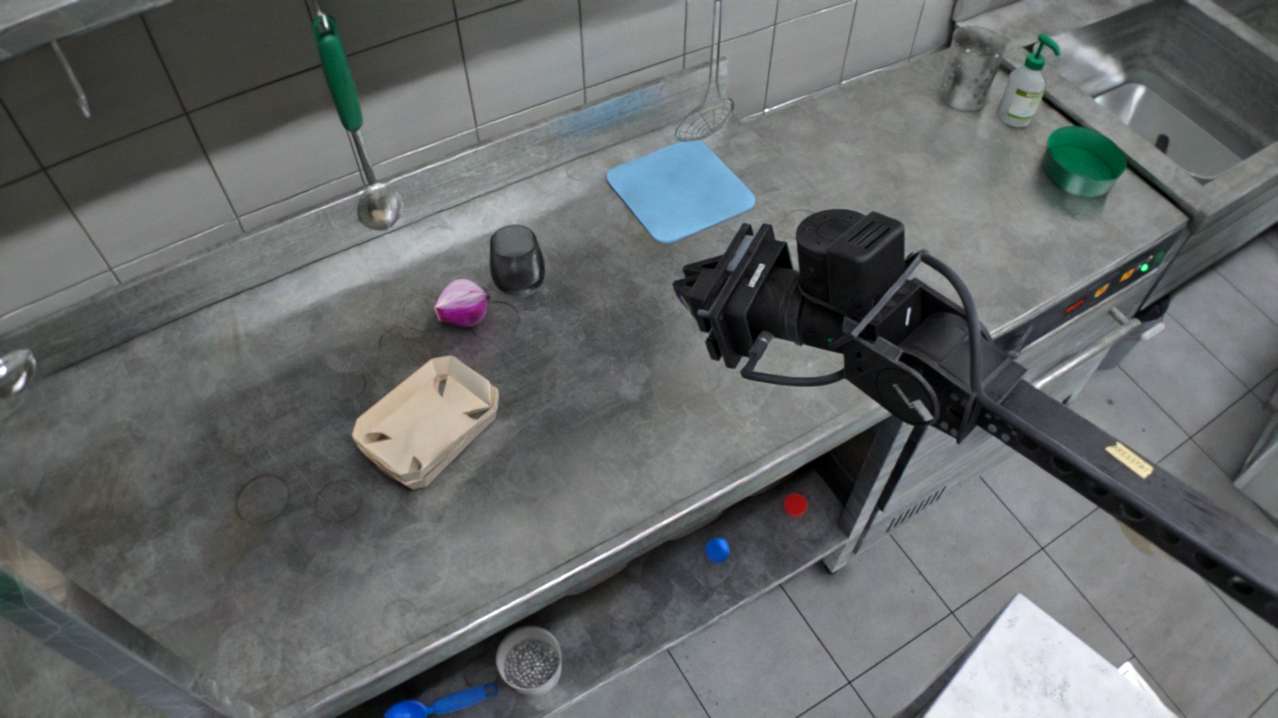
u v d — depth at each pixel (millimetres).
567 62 1387
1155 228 1475
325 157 1271
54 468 1137
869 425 1245
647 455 1170
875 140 1594
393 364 1253
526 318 1306
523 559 1078
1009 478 2145
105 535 1080
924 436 1516
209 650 996
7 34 652
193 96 1087
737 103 1676
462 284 1273
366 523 1103
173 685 649
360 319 1301
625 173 1492
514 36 1296
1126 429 2233
